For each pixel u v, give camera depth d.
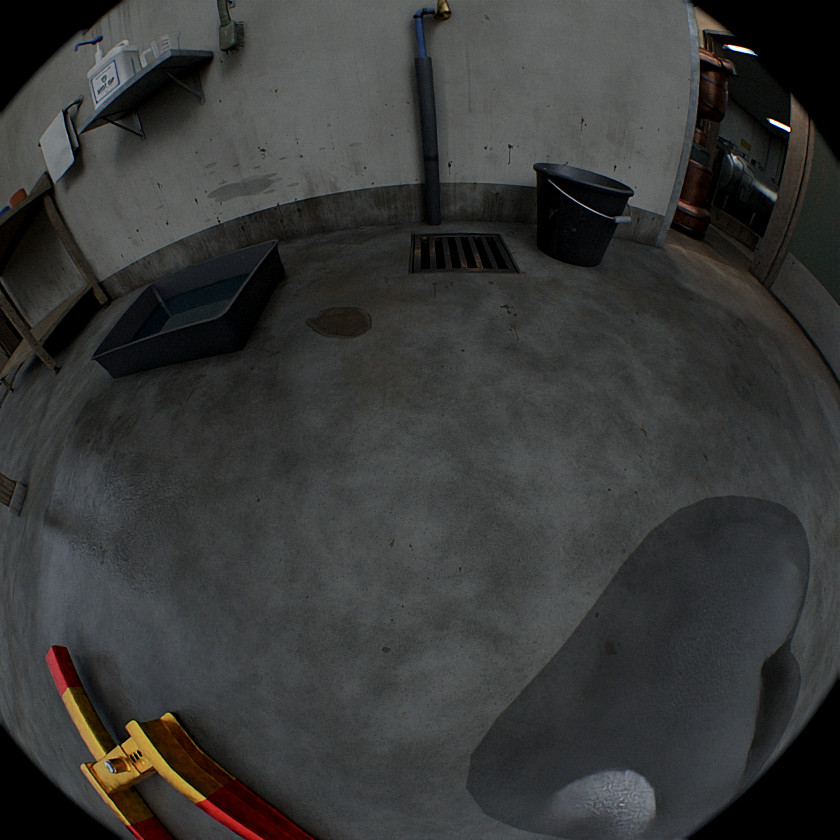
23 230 0.466
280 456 0.441
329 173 0.791
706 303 0.609
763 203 1.627
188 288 0.809
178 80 0.320
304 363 0.555
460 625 0.289
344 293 0.688
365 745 0.207
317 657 0.276
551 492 0.368
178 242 0.943
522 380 0.481
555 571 0.309
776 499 0.264
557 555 0.320
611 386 0.457
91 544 0.355
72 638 0.230
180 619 0.295
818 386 0.363
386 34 0.370
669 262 0.760
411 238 0.855
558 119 0.554
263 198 0.848
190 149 0.616
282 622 0.301
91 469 0.460
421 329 0.577
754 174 1.361
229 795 0.124
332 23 0.318
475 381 0.489
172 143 0.570
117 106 0.272
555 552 0.323
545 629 0.271
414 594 0.316
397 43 0.399
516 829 0.098
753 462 0.320
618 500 0.346
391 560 0.342
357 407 0.480
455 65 0.458
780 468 0.292
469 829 0.111
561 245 0.679
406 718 0.228
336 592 0.323
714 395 0.418
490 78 0.482
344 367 0.536
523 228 0.876
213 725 0.205
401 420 0.458
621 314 0.573
